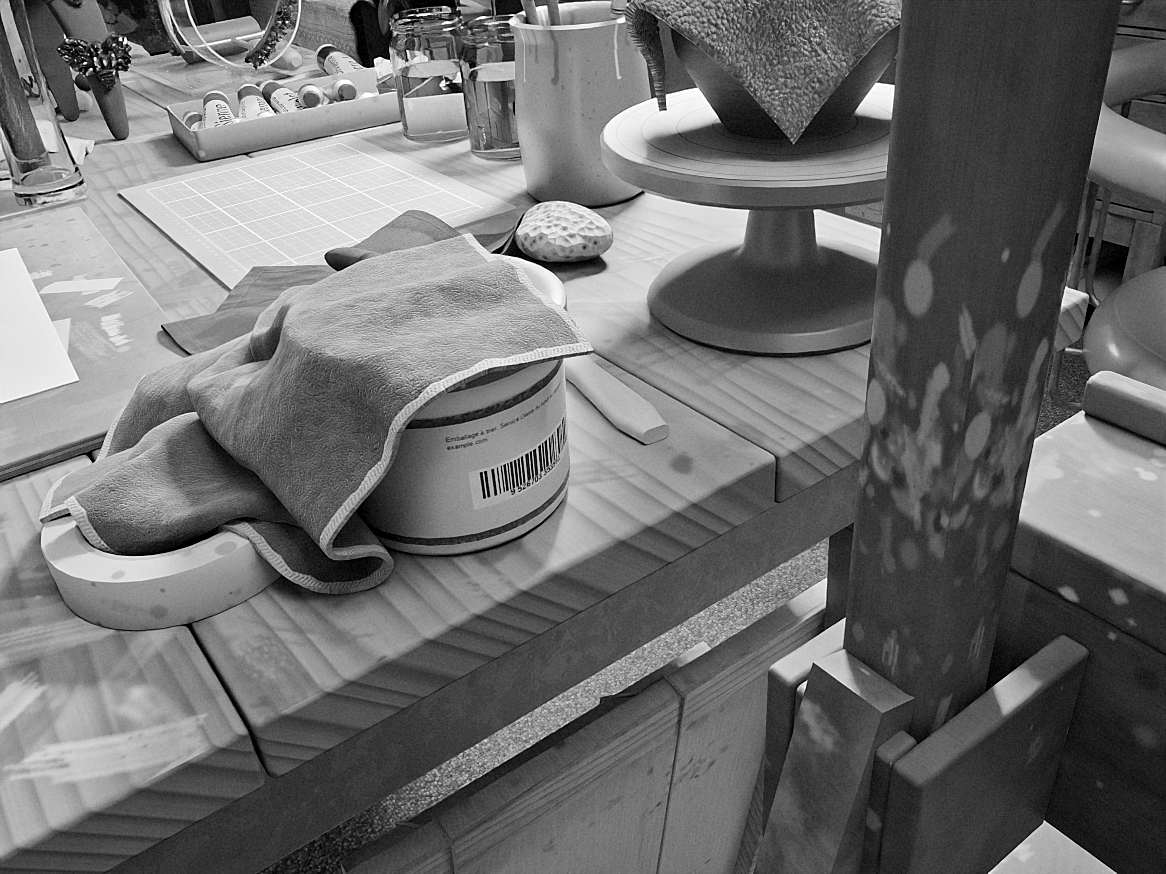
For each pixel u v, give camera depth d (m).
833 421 0.477
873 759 0.268
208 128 0.919
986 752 0.272
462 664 0.388
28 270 0.699
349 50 4.366
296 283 0.660
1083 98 0.195
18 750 0.338
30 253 0.728
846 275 0.568
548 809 0.646
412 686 0.377
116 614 0.381
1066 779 0.317
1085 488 0.305
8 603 0.405
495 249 0.684
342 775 0.463
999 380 0.220
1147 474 0.308
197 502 0.399
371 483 0.354
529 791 0.621
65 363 0.566
